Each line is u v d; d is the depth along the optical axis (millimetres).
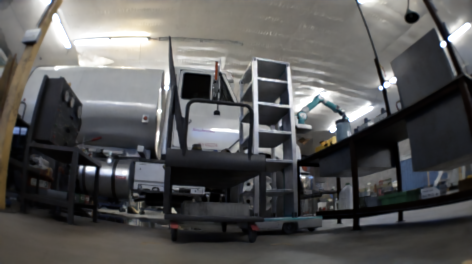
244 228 2261
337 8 5677
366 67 8267
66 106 1859
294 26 6536
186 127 1523
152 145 4304
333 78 9361
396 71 1588
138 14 5622
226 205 1540
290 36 6987
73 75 3838
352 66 8369
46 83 1671
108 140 4104
